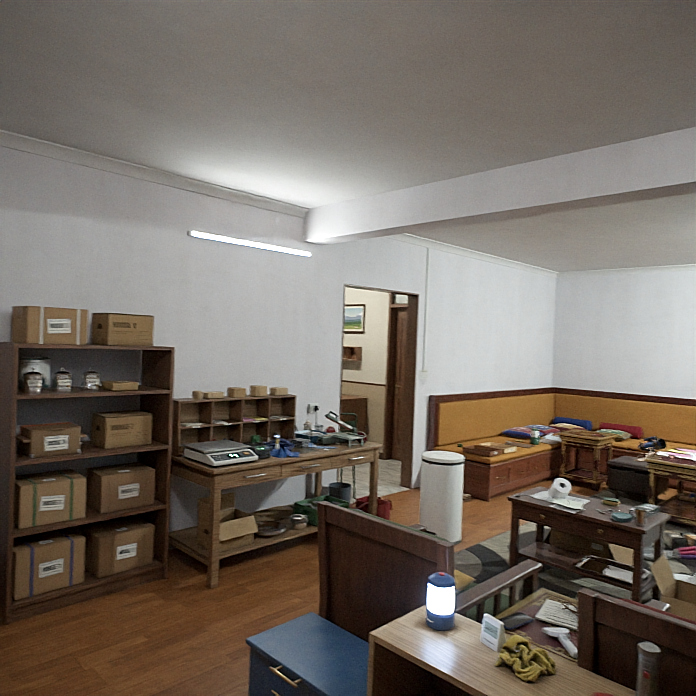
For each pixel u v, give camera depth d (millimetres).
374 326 7875
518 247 6482
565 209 3515
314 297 5122
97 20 2088
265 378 4766
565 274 8411
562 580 3889
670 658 1576
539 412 8084
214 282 4386
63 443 3277
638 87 2457
